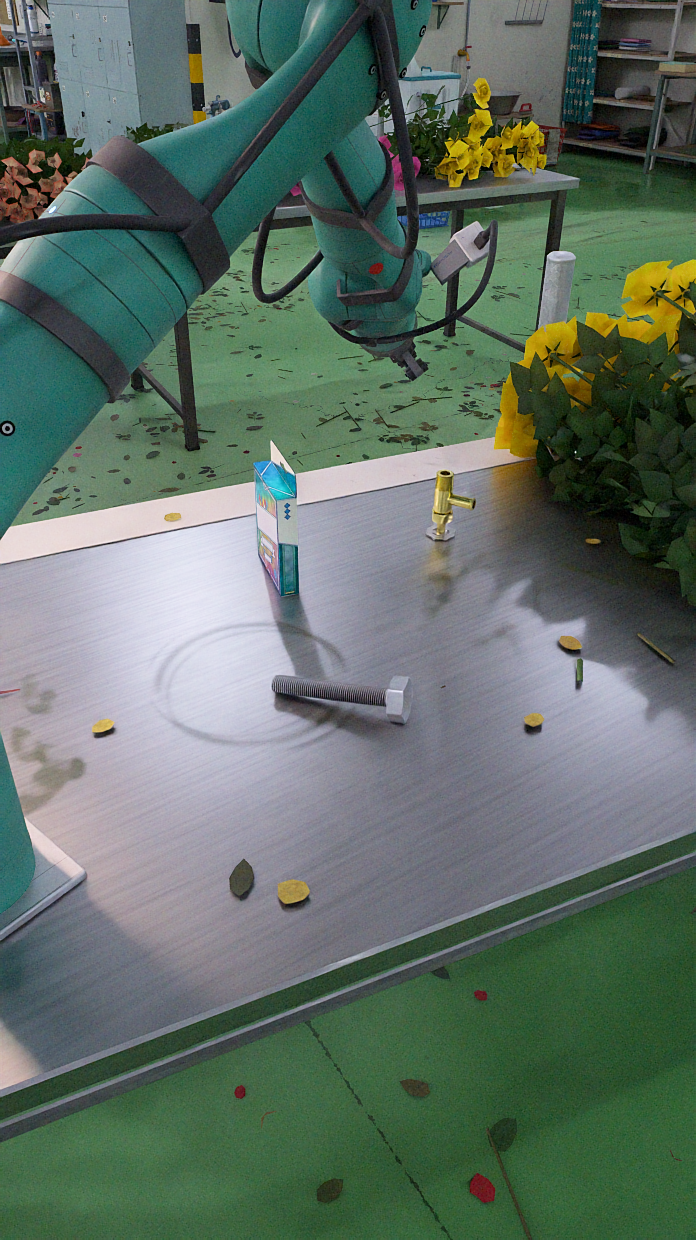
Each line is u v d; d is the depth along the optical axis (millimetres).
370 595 1010
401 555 1081
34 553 1078
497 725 834
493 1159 1325
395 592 1015
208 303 4849
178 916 662
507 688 877
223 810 747
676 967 1584
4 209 2707
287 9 517
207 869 697
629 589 1022
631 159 8887
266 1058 1448
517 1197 1283
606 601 1002
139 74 6841
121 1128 1359
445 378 3944
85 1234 1244
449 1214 1265
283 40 529
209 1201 1278
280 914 664
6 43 9151
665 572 1051
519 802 755
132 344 512
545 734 824
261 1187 1293
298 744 812
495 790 766
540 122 8956
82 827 732
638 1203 1277
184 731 826
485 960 1594
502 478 1250
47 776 777
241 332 4454
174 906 669
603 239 6099
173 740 816
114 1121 1367
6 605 992
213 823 735
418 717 842
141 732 824
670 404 1101
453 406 3683
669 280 1235
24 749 806
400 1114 1377
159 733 823
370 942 645
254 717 842
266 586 1024
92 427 3498
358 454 3305
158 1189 1290
